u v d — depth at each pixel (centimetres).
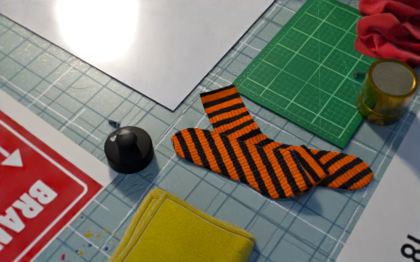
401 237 76.5
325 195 80.8
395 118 86.4
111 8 105.4
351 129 87.3
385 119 86.2
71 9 105.5
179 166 84.4
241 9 104.4
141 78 94.7
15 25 103.7
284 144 85.8
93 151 86.4
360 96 87.4
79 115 90.6
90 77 95.5
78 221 79.2
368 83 83.7
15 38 101.7
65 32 101.8
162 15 103.9
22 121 90.1
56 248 76.8
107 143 83.9
